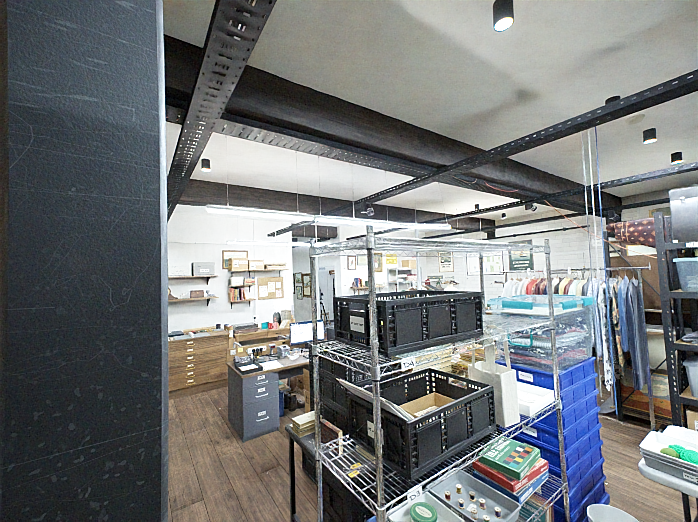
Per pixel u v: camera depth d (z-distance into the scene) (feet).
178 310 18.033
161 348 0.476
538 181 12.472
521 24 5.134
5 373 0.385
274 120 6.180
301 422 6.701
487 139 9.498
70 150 0.430
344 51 5.560
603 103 7.724
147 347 0.466
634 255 11.529
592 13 4.997
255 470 9.485
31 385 0.396
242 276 20.233
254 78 5.877
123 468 0.443
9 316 0.389
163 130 0.500
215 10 3.423
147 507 0.457
